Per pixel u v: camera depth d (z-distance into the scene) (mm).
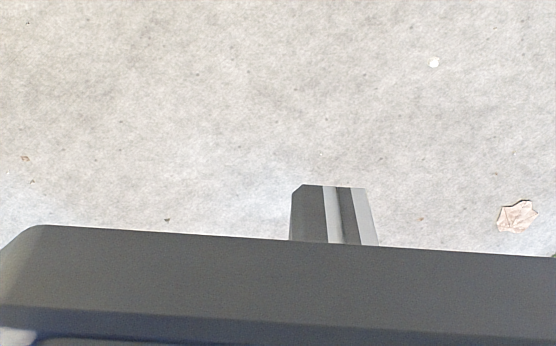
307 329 118
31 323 117
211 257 132
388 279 130
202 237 137
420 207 1328
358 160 1264
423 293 127
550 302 127
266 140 1228
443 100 1215
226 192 1277
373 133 1237
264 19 1115
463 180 1304
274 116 1205
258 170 1258
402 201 1318
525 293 129
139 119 1188
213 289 124
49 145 1200
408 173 1286
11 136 1186
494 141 1265
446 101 1216
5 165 1213
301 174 1270
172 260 131
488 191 1321
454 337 119
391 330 119
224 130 1211
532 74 1202
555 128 1261
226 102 1184
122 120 1187
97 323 117
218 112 1193
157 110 1182
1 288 122
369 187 1296
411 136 1247
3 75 1129
